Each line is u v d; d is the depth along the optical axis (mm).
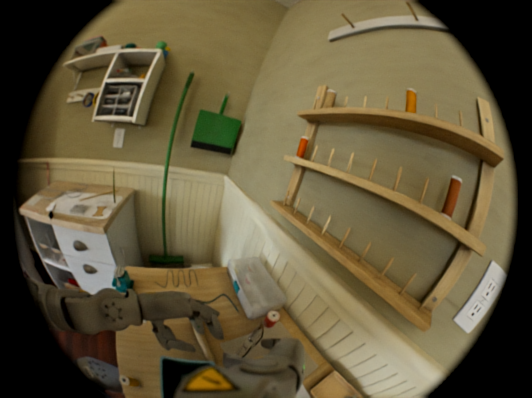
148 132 606
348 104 262
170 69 495
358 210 249
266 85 620
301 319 323
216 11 356
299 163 316
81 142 351
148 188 727
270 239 462
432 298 87
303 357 118
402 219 174
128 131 535
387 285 147
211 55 557
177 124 675
